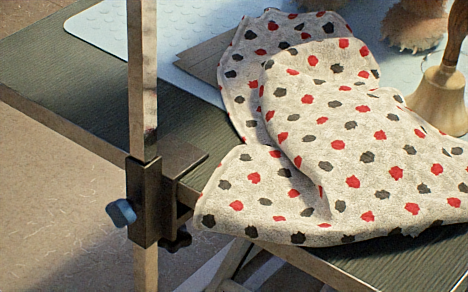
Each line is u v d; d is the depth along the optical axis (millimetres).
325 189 838
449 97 956
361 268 817
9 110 2176
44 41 1087
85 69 1046
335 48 1017
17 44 1080
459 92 957
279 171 887
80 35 1098
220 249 1845
